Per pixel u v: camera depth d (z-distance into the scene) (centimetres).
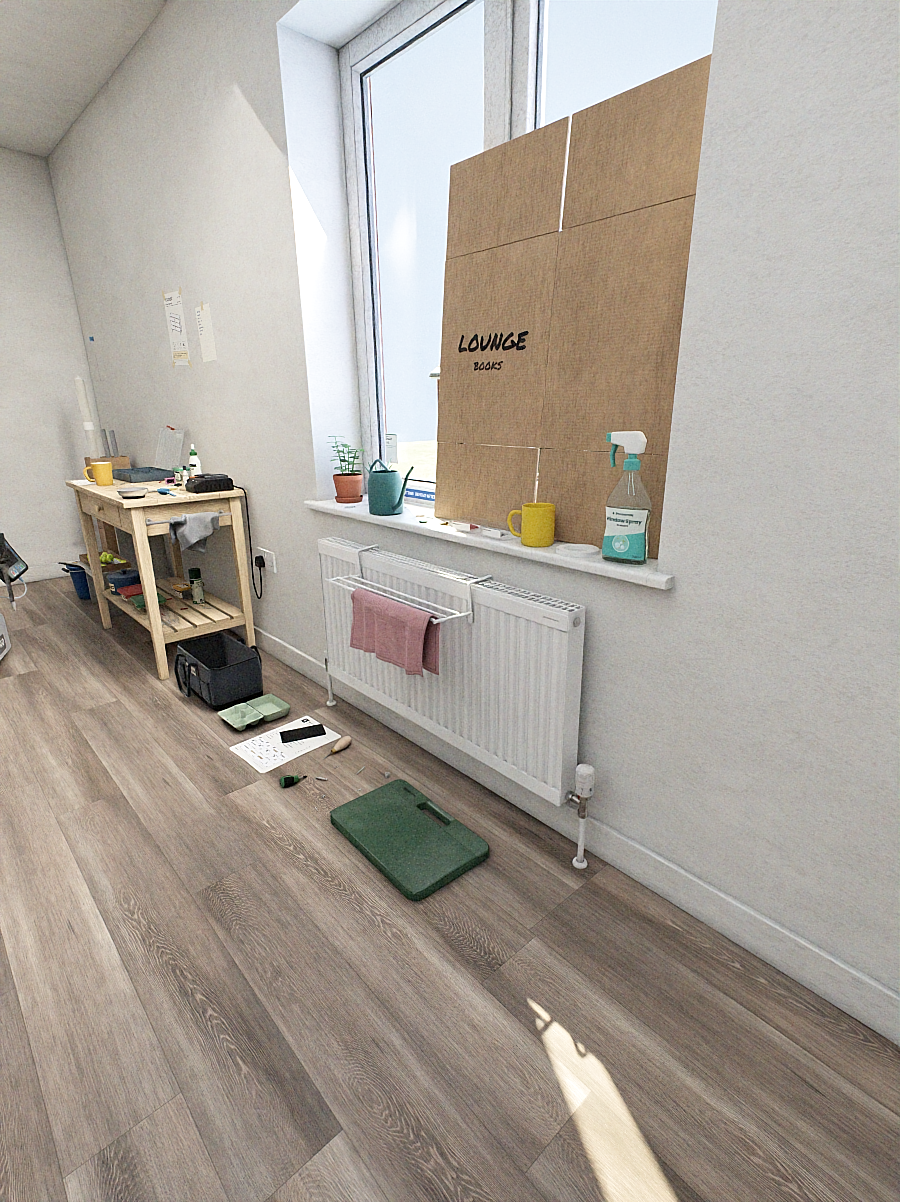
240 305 233.7
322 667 245.3
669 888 140.8
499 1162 95.0
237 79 202.1
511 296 157.1
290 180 192.7
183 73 226.6
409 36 173.9
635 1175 93.5
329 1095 104.1
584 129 136.8
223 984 123.6
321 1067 108.3
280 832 165.7
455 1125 99.7
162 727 220.1
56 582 399.7
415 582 173.5
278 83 186.6
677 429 117.6
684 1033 113.3
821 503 102.4
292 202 194.5
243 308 232.5
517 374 158.9
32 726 222.6
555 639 139.0
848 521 100.1
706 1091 104.3
